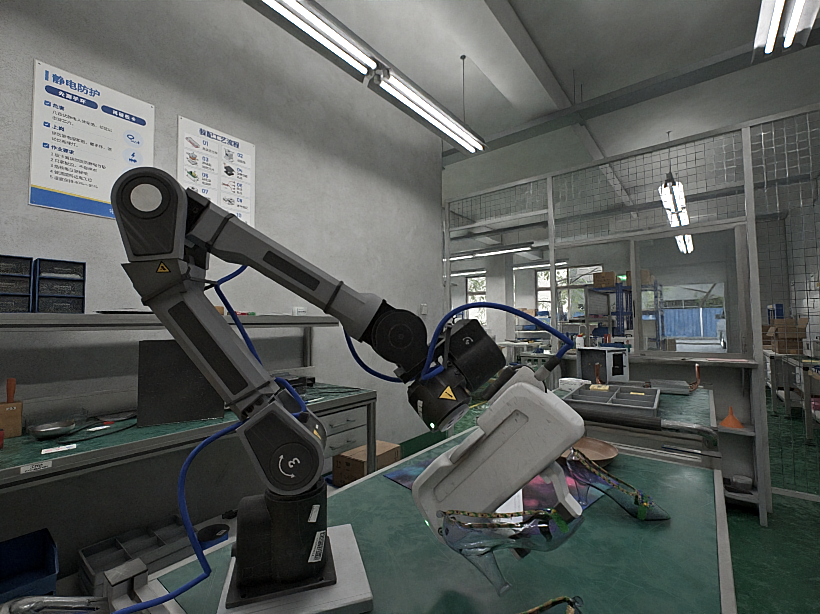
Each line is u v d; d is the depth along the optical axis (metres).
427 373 0.408
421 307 3.461
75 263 1.395
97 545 1.442
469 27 2.350
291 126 2.434
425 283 3.538
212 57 2.050
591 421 0.918
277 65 2.370
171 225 0.346
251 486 2.126
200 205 0.372
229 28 2.133
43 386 1.477
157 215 0.345
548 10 2.525
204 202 0.370
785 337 4.454
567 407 0.354
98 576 1.268
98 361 1.614
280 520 0.363
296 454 0.357
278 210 2.334
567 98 3.495
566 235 7.832
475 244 9.181
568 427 0.330
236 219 0.380
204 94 2.009
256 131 2.238
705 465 0.679
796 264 7.052
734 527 2.083
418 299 3.441
